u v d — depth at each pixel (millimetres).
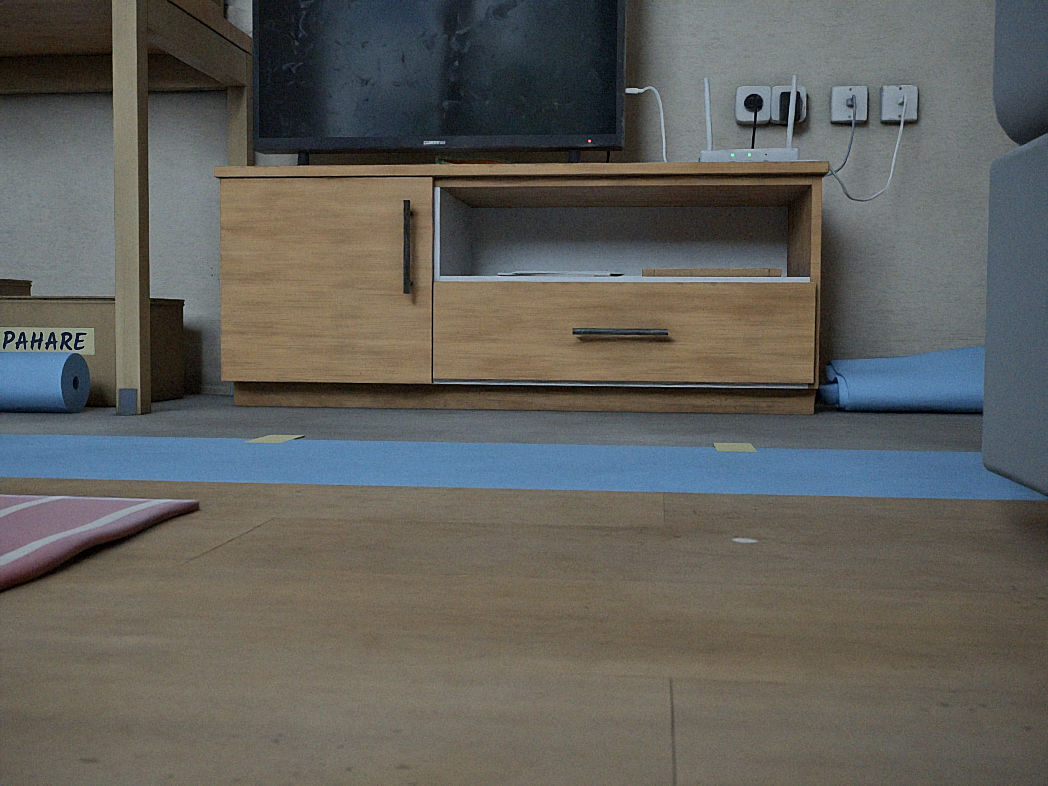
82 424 1855
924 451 1519
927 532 875
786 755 417
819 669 523
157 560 752
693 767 405
